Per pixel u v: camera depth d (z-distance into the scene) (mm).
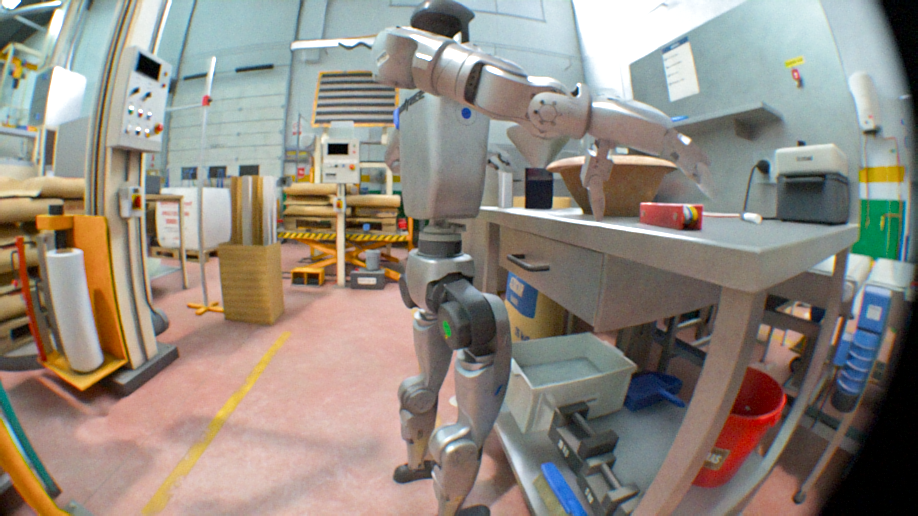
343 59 6216
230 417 961
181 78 5897
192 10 5944
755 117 455
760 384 361
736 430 284
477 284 1644
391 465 832
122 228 1035
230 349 1540
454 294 549
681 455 174
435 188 552
